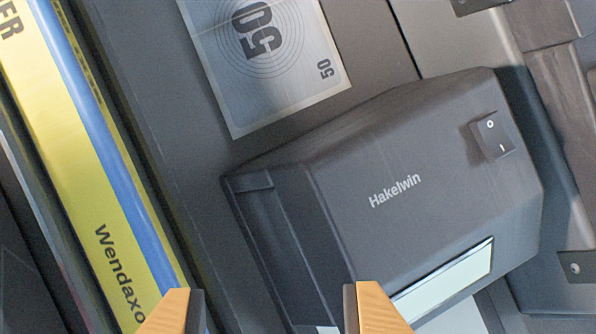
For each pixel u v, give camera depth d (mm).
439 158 627
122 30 657
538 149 682
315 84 702
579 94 646
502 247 654
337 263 608
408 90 676
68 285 609
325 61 706
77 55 605
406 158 619
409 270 615
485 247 641
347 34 714
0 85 616
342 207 602
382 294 204
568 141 667
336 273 612
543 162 683
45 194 621
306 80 700
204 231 667
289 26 698
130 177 606
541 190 652
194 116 670
